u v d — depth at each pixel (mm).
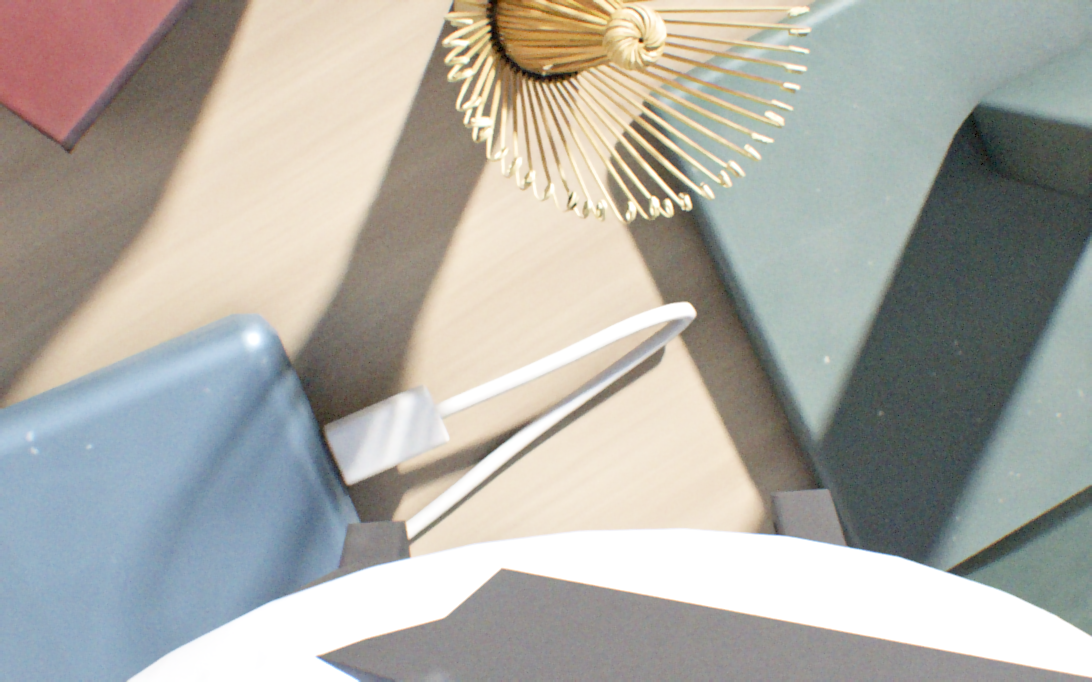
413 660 75
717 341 381
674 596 79
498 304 367
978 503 393
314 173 351
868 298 375
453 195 359
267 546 342
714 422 386
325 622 82
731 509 392
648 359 378
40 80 285
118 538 335
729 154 359
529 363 372
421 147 355
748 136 359
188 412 333
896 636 78
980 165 374
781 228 366
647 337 377
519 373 356
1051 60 367
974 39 366
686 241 374
